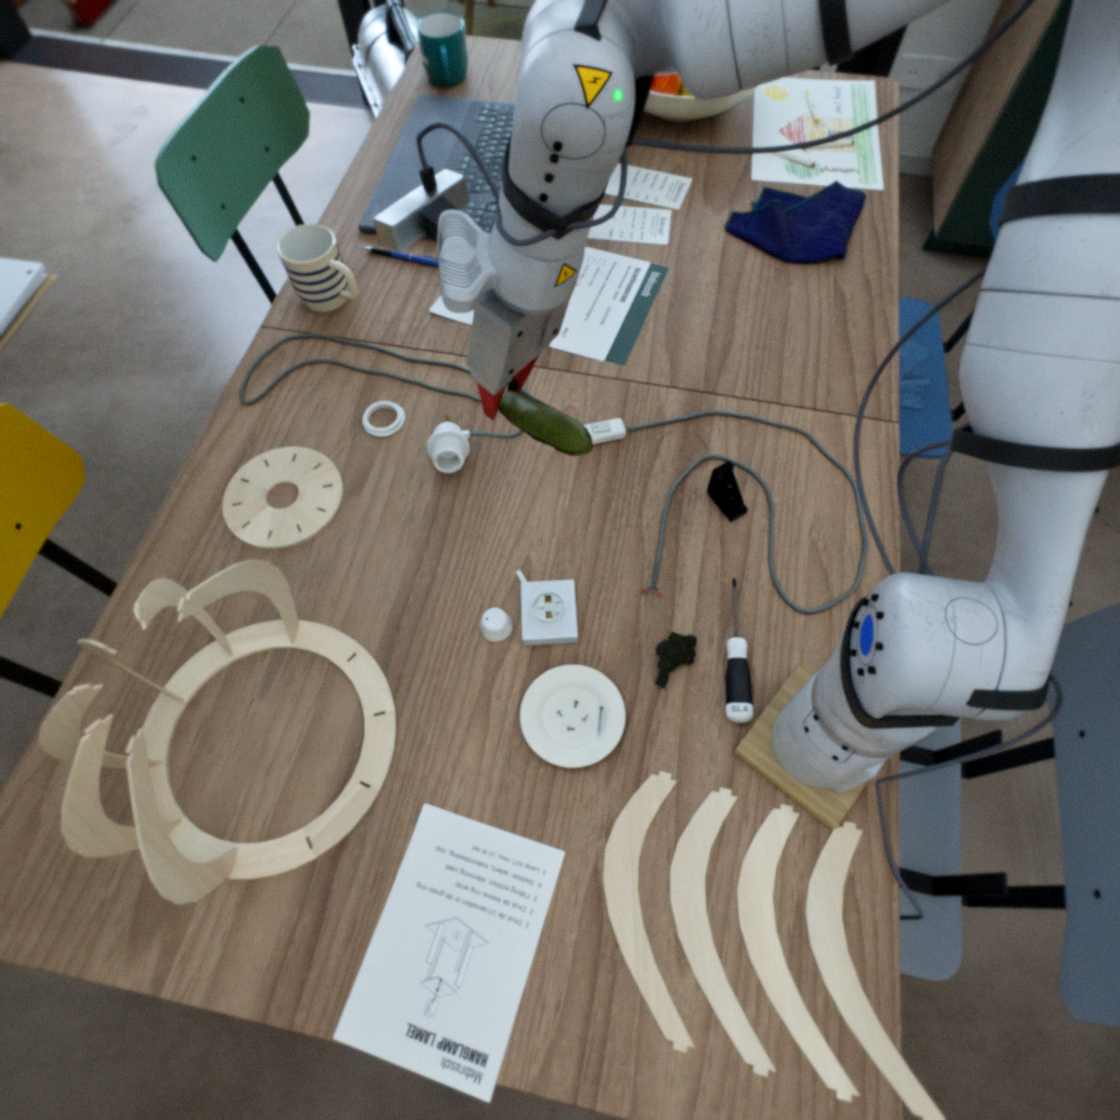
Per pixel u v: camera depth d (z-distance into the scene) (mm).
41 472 993
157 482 1824
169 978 668
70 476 1028
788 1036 642
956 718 494
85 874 710
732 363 1005
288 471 922
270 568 744
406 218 595
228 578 661
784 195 1168
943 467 463
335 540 882
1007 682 446
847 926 682
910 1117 1215
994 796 1449
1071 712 856
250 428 963
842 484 910
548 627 805
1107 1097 1229
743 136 1243
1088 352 378
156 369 1999
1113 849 753
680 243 1119
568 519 891
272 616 836
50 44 2743
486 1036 644
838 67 2227
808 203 1154
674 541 875
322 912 692
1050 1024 1274
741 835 720
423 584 853
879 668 473
